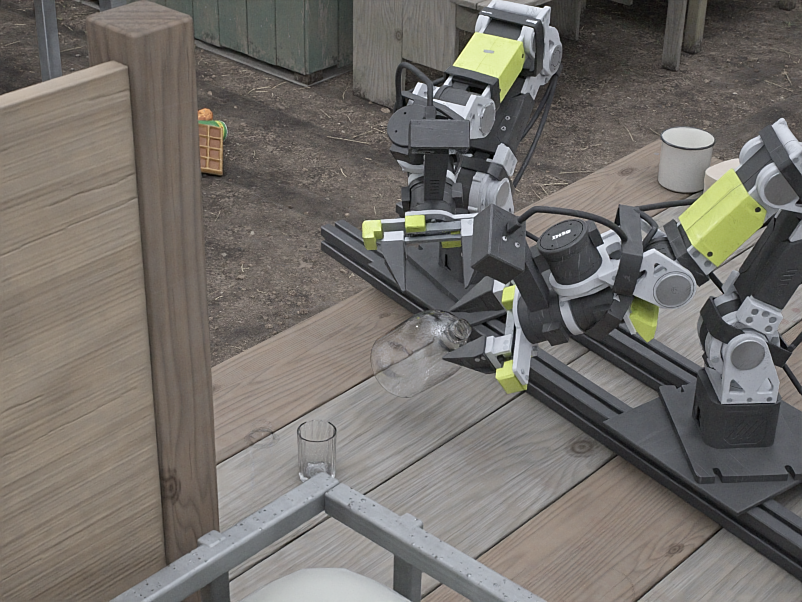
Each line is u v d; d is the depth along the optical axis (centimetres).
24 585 91.9
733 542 158.4
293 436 173.9
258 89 481.4
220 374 185.2
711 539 158.8
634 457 169.3
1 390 85.0
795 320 199.5
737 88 490.2
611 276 151.9
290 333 194.1
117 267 88.3
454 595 150.3
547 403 179.9
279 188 417.5
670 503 164.1
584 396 175.1
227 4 494.1
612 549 157.1
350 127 455.7
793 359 190.9
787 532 153.6
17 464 87.9
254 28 489.2
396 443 173.1
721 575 153.7
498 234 149.1
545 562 155.0
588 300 155.5
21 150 80.0
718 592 151.4
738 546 157.9
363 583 90.8
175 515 99.4
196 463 99.2
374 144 444.6
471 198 188.7
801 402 182.2
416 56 453.0
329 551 155.9
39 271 84.0
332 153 438.9
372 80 469.9
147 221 88.1
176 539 100.4
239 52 509.3
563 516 161.8
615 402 174.1
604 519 161.5
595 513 162.3
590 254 152.8
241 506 162.2
